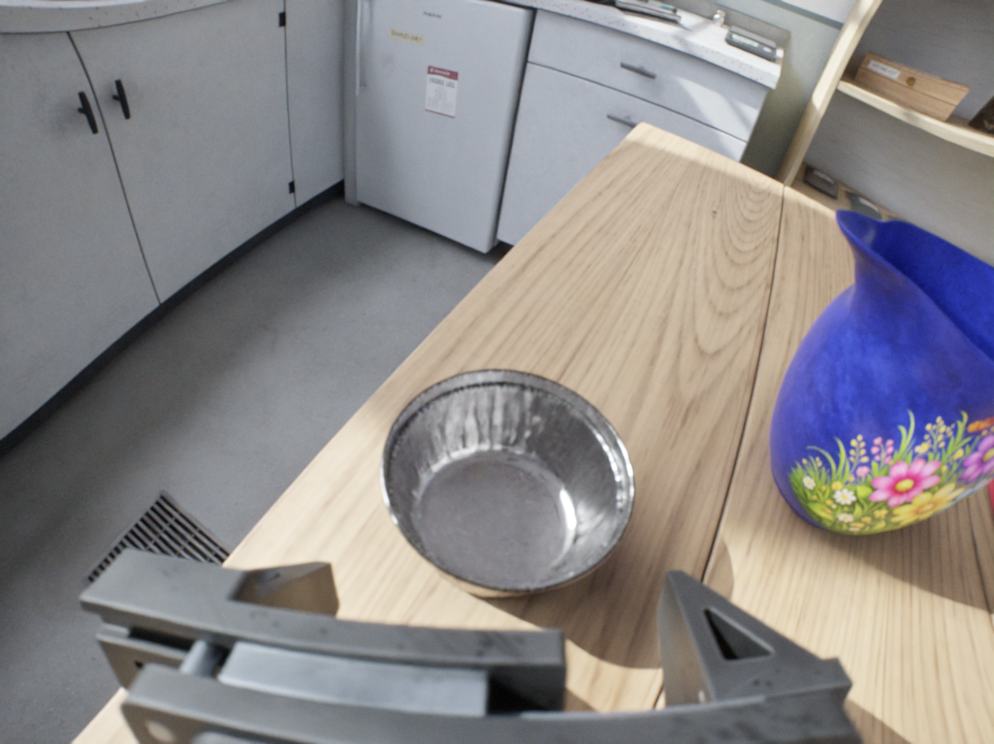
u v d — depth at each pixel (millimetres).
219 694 61
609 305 295
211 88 1126
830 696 58
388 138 1621
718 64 1022
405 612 174
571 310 287
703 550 204
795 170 1313
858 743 53
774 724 56
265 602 92
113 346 1296
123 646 77
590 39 1147
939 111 1065
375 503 200
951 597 197
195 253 1380
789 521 217
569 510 207
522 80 1351
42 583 894
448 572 146
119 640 78
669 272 325
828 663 90
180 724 58
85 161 912
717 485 226
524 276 301
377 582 180
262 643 73
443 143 1541
